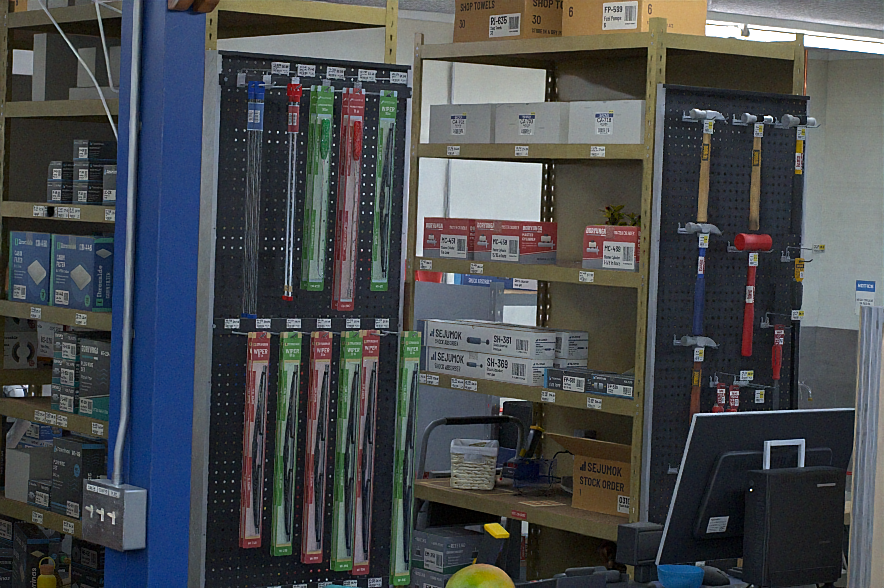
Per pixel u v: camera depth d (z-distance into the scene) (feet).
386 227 19.139
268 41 34.136
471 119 23.759
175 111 13.843
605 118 21.991
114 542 13.887
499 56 25.211
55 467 21.189
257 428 18.538
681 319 21.561
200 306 18.877
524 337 23.026
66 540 32.523
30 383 22.486
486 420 25.240
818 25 35.166
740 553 15.925
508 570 26.737
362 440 19.442
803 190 22.449
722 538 15.757
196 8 13.825
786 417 15.699
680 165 21.447
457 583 14.356
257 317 19.073
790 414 15.712
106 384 20.352
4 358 22.542
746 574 15.394
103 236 20.836
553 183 25.703
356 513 19.459
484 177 36.759
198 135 13.950
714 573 16.306
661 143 21.269
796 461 15.834
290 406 18.714
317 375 18.885
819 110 41.351
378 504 19.934
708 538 15.589
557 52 24.275
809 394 40.282
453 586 14.363
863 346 14.077
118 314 14.234
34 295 21.586
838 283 41.184
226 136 18.795
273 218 19.117
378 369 19.857
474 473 24.105
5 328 22.530
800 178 22.006
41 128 22.652
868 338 14.043
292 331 19.271
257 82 18.505
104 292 20.648
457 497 23.833
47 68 21.405
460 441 24.787
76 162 20.893
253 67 18.917
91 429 20.484
